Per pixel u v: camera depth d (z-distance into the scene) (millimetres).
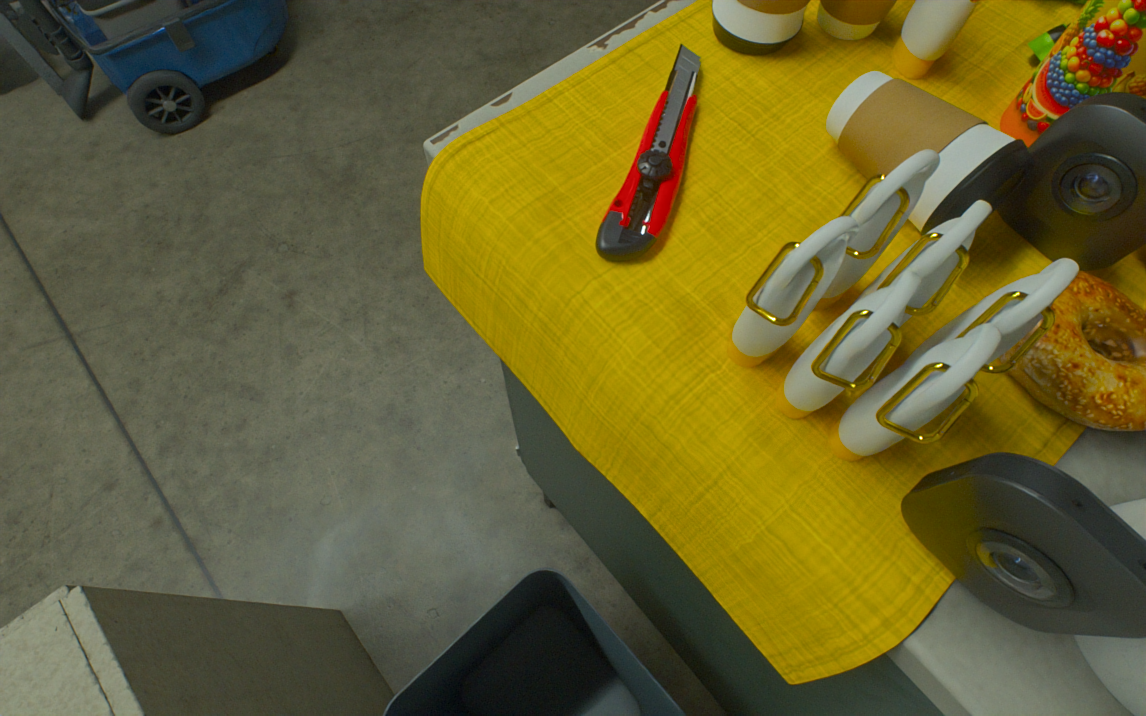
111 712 480
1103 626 232
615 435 370
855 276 320
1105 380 303
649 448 352
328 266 1444
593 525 903
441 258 439
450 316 1393
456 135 411
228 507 1214
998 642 287
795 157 404
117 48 1380
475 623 720
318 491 1228
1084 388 306
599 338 353
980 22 457
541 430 765
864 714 434
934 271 263
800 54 443
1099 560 217
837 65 439
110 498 1219
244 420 1288
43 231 1477
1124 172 309
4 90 1663
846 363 256
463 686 1086
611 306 353
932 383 237
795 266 250
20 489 1225
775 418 329
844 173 398
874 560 297
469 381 1328
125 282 1421
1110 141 309
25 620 526
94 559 1172
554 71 436
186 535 1191
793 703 585
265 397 1309
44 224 1485
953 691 281
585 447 405
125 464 1247
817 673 328
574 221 379
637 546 728
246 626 745
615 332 349
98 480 1233
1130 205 315
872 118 358
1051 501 222
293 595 1149
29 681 488
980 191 324
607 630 745
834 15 433
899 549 301
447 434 1279
